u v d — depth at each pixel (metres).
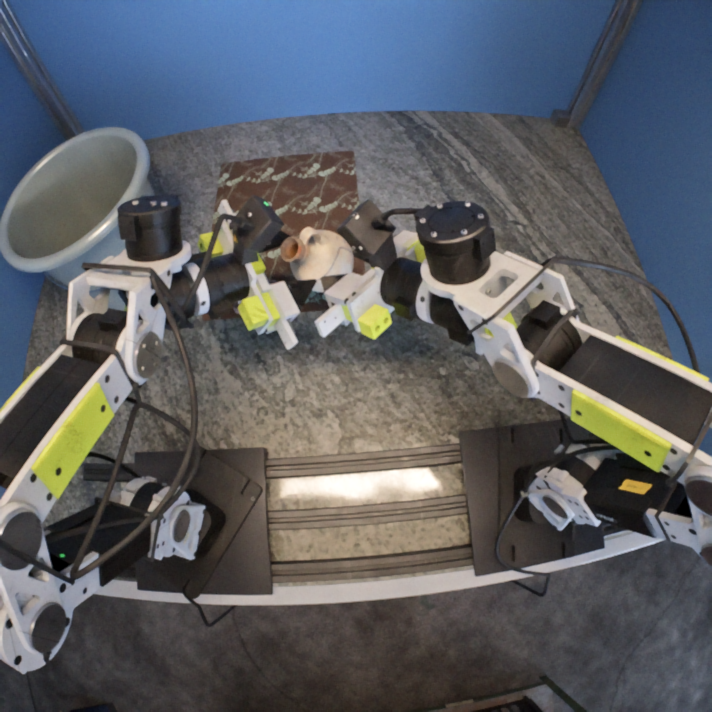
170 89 0.754
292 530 0.596
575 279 0.759
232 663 1.163
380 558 0.558
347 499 0.615
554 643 1.205
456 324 0.373
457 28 0.691
